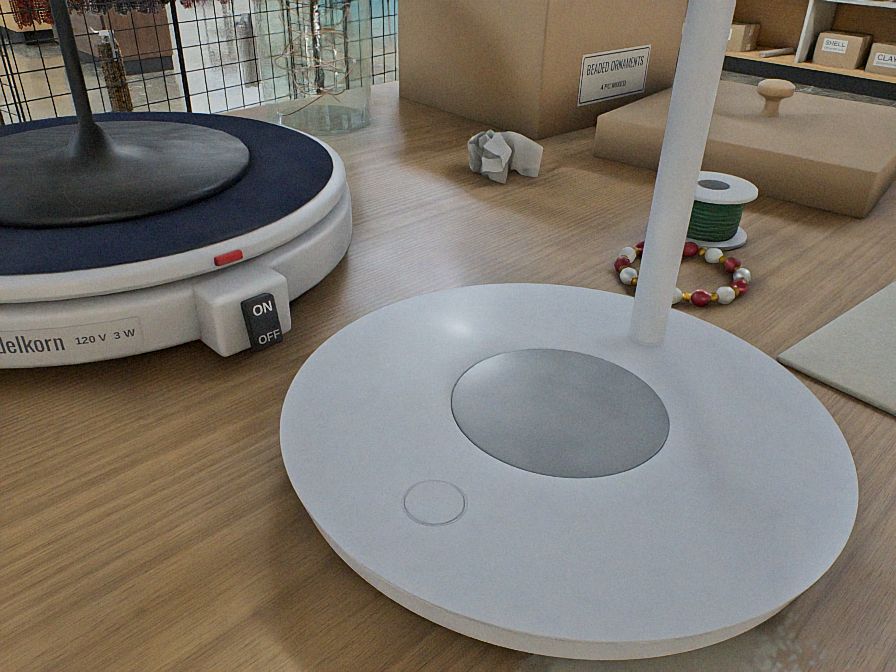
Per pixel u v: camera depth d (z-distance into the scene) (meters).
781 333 0.333
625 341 0.292
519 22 0.558
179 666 0.184
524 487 0.217
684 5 0.638
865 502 0.240
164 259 0.284
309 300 0.349
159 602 0.200
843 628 0.198
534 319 0.305
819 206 0.467
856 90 4.184
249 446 0.257
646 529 0.204
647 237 0.273
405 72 0.680
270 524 0.226
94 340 0.280
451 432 0.239
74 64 0.338
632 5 0.594
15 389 0.282
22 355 0.277
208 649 0.188
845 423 0.276
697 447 0.236
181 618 0.196
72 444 0.256
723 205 0.401
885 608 0.204
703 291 0.350
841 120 0.543
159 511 0.229
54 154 0.357
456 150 0.558
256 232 0.308
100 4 2.149
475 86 0.616
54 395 0.280
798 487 0.221
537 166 0.508
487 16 0.581
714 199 0.394
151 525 0.224
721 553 0.198
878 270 0.392
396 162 0.530
